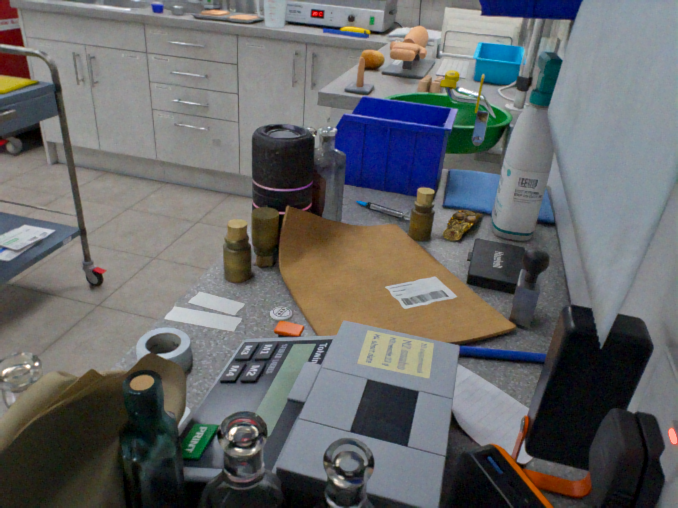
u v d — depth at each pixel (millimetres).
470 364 567
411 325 610
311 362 467
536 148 756
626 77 191
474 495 292
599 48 250
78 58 2910
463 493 301
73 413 329
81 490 315
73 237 2060
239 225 644
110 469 315
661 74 156
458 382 541
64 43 2891
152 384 300
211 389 465
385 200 923
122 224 2699
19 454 301
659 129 145
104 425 360
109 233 2610
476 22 2185
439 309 643
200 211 2889
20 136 3688
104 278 2272
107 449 344
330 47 2545
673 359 291
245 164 2941
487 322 623
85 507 303
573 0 486
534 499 270
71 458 336
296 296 642
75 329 1973
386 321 615
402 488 341
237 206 2976
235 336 579
